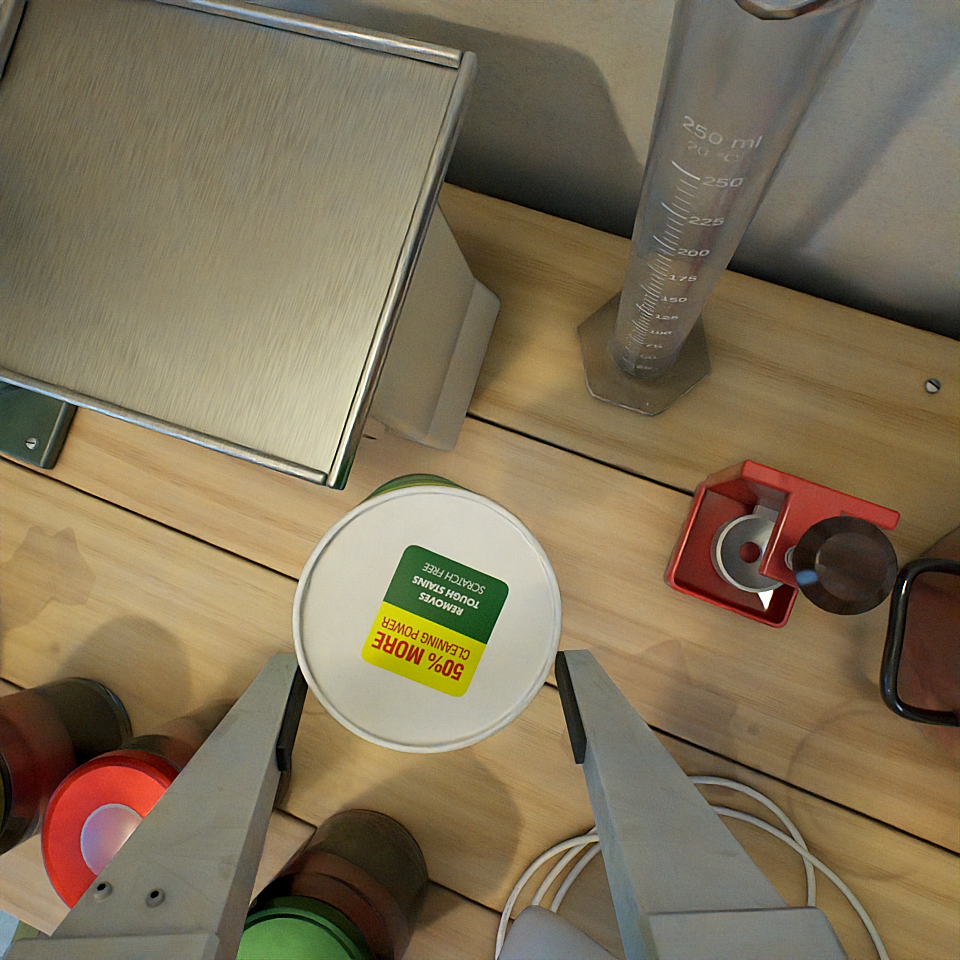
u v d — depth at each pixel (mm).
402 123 266
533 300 460
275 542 473
